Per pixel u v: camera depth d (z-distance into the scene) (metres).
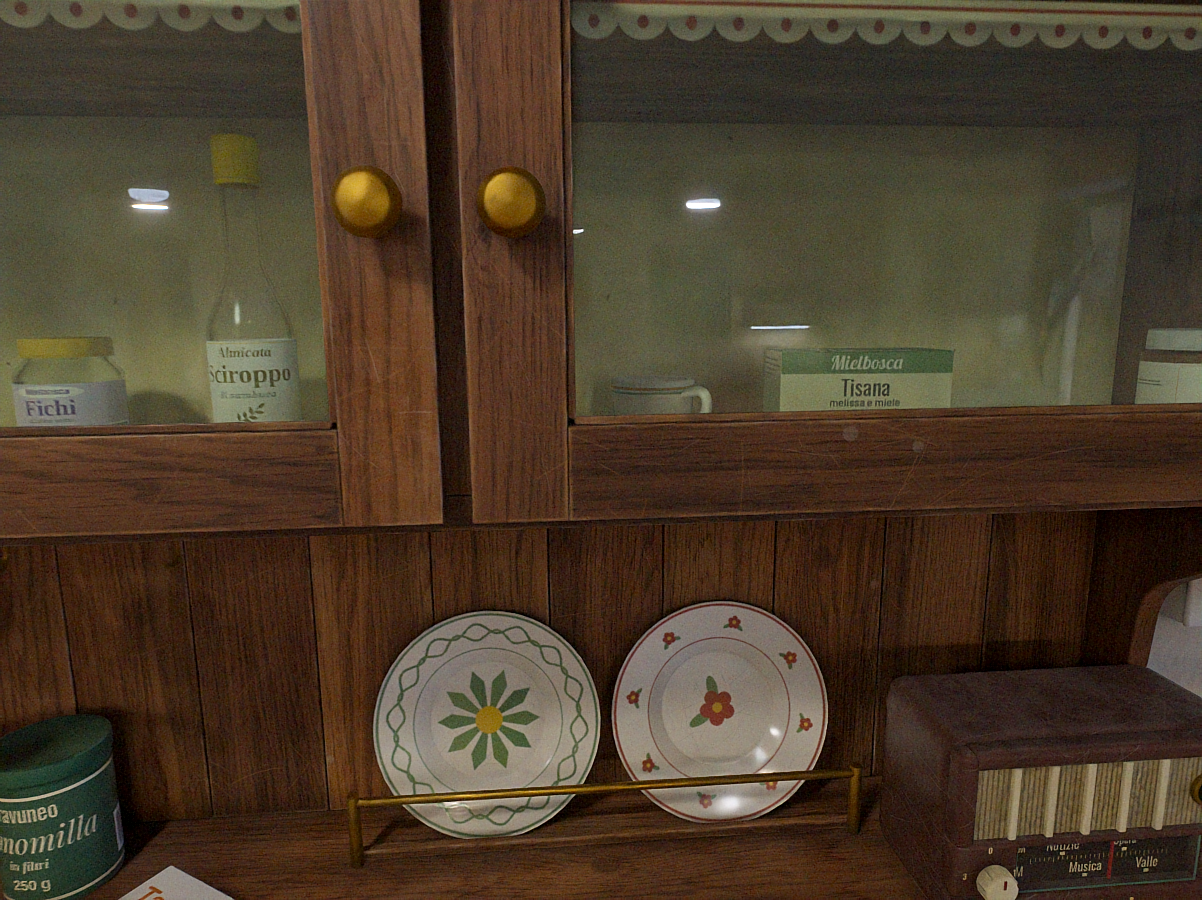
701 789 0.730
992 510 0.483
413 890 0.644
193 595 0.701
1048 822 0.565
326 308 0.412
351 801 0.659
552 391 0.426
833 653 0.767
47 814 0.615
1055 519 0.762
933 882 0.593
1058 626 0.783
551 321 0.419
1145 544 0.706
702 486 0.443
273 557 0.701
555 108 0.401
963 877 0.564
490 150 0.401
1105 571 0.756
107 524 0.418
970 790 0.552
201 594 0.702
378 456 0.424
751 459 0.443
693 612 0.735
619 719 0.724
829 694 0.774
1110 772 0.566
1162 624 0.815
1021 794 0.563
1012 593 0.772
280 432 0.418
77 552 0.685
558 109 0.401
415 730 0.713
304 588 0.709
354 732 0.737
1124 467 0.464
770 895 0.635
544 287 0.416
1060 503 0.465
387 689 0.708
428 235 0.406
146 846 0.702
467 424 0.445
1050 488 0.462
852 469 0.449
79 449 0.410
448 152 0.419
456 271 0.430
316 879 0.658
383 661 0.728
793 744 0.739
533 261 0.413
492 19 0.391
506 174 0.375
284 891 0.645
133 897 0.572
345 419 0.419
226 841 0.707
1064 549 0.769
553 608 0.733
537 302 0.417
